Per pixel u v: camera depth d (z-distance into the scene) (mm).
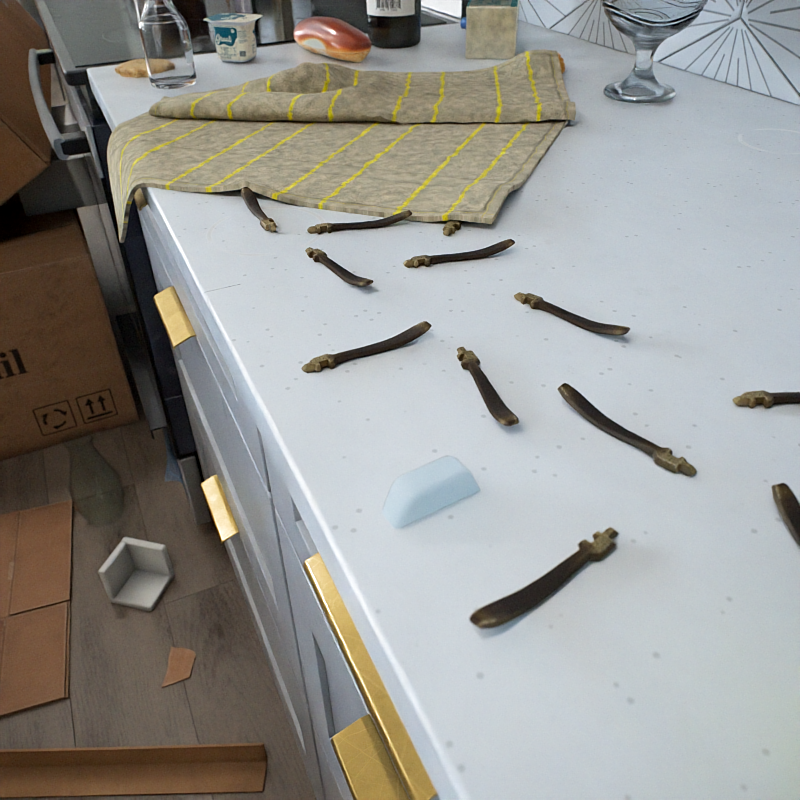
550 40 1051
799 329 429
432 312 455
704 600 280
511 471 339
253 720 1227
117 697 1266
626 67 918
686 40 883
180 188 625
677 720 242
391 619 277
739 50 820
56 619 1387
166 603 1422
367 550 304
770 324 434
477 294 472
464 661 262
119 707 1251
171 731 1215
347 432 365
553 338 428
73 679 1296
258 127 749
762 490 325
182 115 772
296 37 1019
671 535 306
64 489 1683
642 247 519
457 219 550
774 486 314
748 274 483
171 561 1505
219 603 1418
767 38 785
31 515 1606
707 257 504
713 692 250
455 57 984
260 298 475
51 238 1682
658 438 355
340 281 491
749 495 323
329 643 521
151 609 1403
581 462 343
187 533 1565
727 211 564
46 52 1545
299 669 755
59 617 1391
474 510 320
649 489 328
